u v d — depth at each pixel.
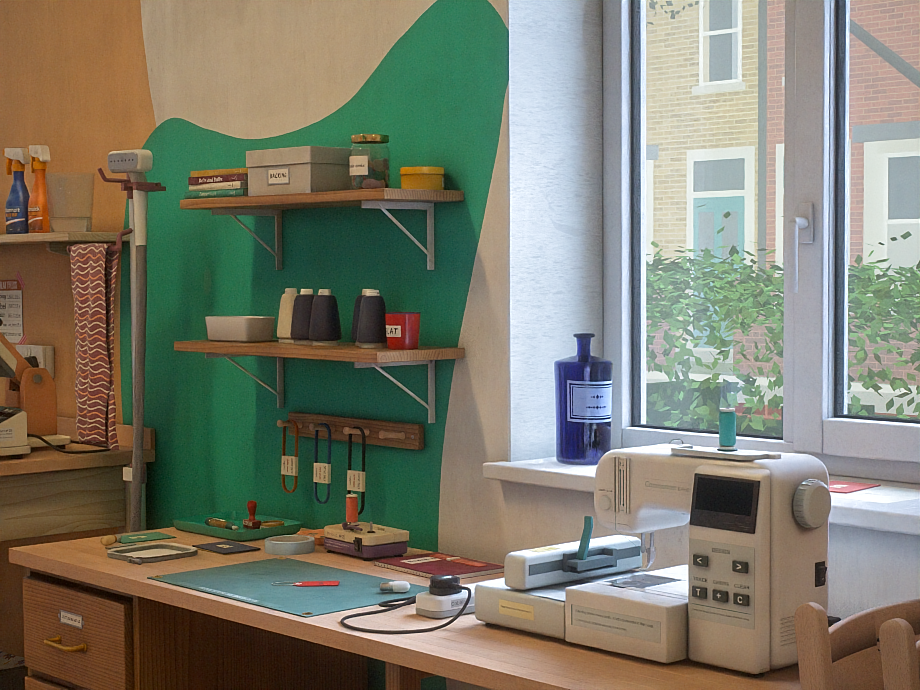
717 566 2.303
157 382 4.052
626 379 3.300
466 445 3.250
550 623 2.494
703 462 2.357
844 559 2.619
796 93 2.934
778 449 3.018
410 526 3.381
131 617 3.090
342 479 3.538
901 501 2.613
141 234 3.697
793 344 2.986
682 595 2.406
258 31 3.696
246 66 3.734
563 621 2.475
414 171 3.199
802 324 2.943
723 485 2.301
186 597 2.901
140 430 3.700
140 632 3.081
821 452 2.926
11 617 4.644
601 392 3.093
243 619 2.778
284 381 3.675
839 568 2.626
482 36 3.174
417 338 3.195
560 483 3.004
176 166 3.955
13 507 3.843
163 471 4.047
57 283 4.388
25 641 3.359
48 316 4.429
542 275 3.206
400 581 2.875
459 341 3.253
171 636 3.126
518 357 3.171
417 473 3.359
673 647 2.339
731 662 2.292
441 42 3.259
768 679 2.274
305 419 3.595
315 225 3.573
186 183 3.927
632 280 3.298
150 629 3.095
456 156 3.239
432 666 2.432
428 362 3.297
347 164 3.365
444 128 3.262
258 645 3.261
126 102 4.107
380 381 3.434
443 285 3.281
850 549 2.610
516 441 3.174
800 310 2.945
